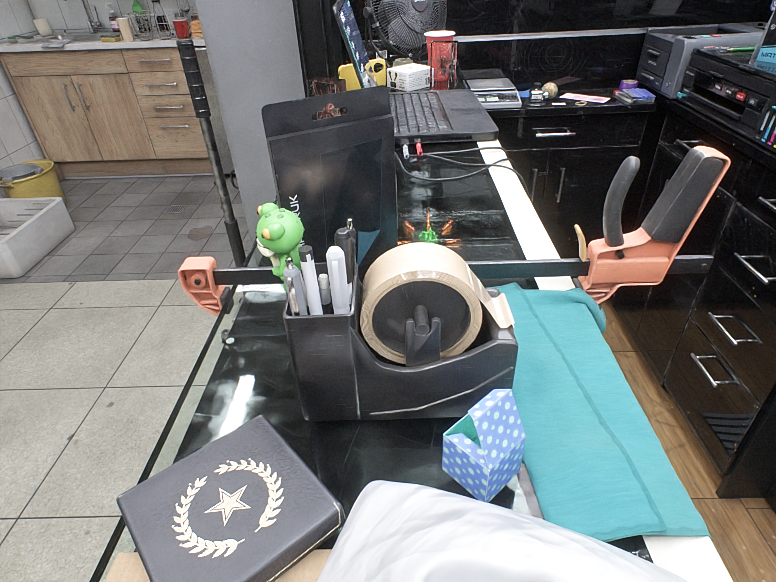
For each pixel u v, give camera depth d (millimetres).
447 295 344
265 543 271
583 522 300
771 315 1128
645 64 1617
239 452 324
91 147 3347
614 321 2008
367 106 371
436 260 329
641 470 324
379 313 352
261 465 315
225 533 277
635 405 378
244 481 305
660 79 1527
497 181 746
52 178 3019
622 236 472
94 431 1645
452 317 356
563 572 214
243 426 344
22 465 1547
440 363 346
